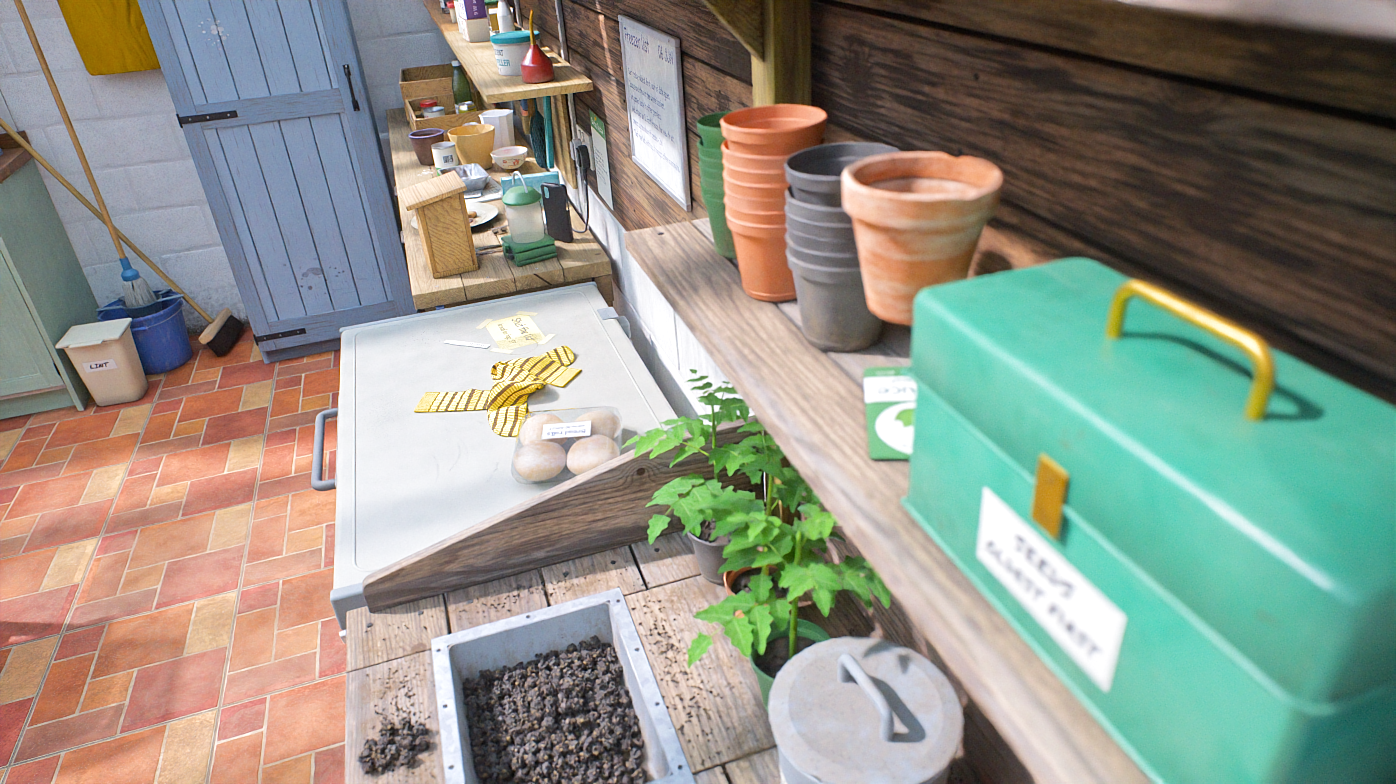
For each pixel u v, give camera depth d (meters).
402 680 1.031
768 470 0.904
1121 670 0.384
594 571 1.175
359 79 3.386
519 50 2.081
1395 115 0.411
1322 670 0.287
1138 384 0.383
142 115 3.647
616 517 1.189
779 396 0.675
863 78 0.869
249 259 3.560
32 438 3.361
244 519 2.838
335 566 1.307
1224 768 0.338
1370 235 0.433
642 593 1.135
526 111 3.017
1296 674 0.294
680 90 1.417
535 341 1.905
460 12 2.757
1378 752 0.332
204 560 2.671
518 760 0.982
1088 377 0.390
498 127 3.024
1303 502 0.309
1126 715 0.388
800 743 0.741
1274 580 0.294
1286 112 0.461
